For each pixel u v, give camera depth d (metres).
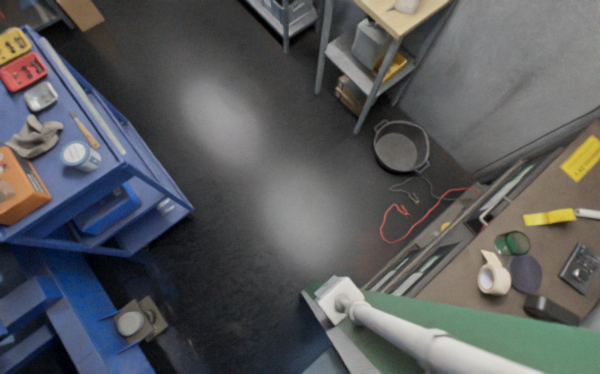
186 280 1.727
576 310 0.952
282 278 1.743
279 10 1.956
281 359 1.620
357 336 0.334
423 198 1.909
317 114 2.068
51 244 1.059
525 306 0.932
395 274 1.496
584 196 1.066
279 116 2.056
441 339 0.153
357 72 1.681
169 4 2.319
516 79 1.330
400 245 1.817
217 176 1.917
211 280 1.730
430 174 1.958
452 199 1.821
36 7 2.127
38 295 1.216
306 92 2.117
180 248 1.779
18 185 0.886
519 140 1.509
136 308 1.523
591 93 1.139
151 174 1.385
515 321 0.164
